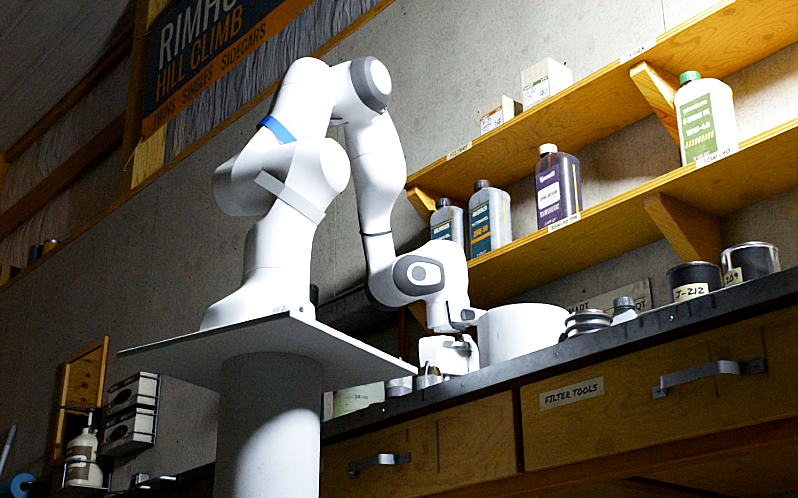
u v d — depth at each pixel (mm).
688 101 2048
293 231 1740
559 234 2191
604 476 1463
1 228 6328
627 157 2354
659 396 1397
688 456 1362
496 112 2484
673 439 1370
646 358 1432
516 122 2356
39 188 5982
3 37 5523
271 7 3909
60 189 5769
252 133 3797
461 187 2644
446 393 1704
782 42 2087
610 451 1440
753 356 1308
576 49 2574
